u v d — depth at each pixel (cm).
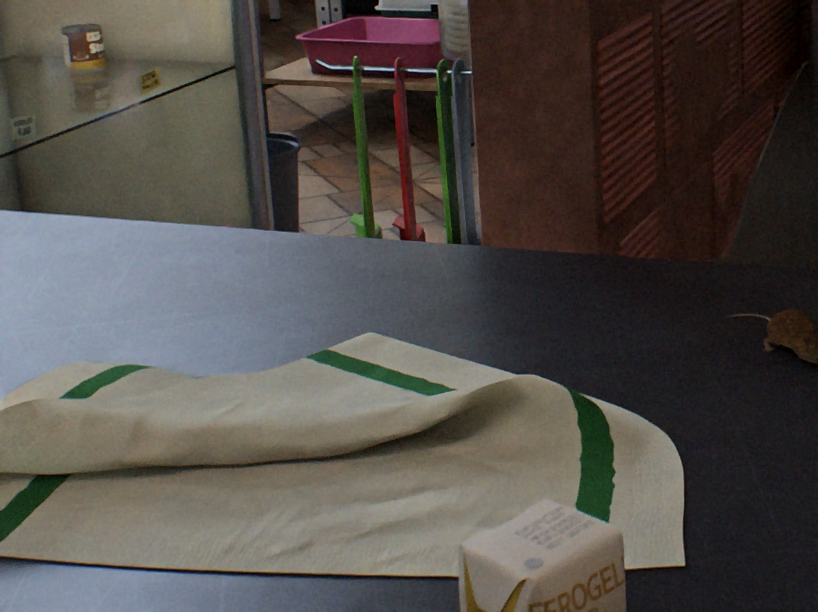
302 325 95.9
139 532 70.9
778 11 166.7
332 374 88.1
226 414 78.4
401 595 65.4
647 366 88.3
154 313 98.6
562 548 48.4
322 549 69.1
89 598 65.6
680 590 65.2
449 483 74.9
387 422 77.8
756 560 67.4
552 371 88.0
